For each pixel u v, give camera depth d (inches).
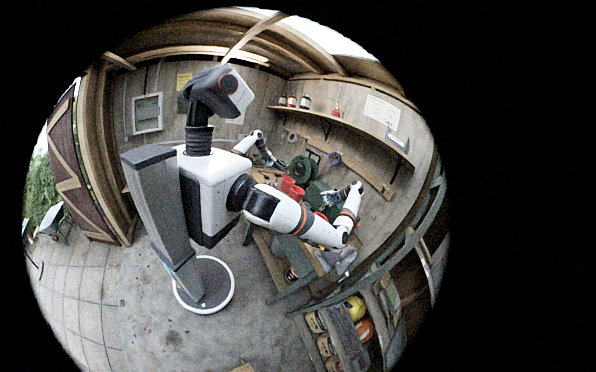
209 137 11.65
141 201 9.13
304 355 28.14
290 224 12.41
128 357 17.37
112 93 16.92
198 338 32.23
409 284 9.38
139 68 14.47
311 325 32.74
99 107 14.36
